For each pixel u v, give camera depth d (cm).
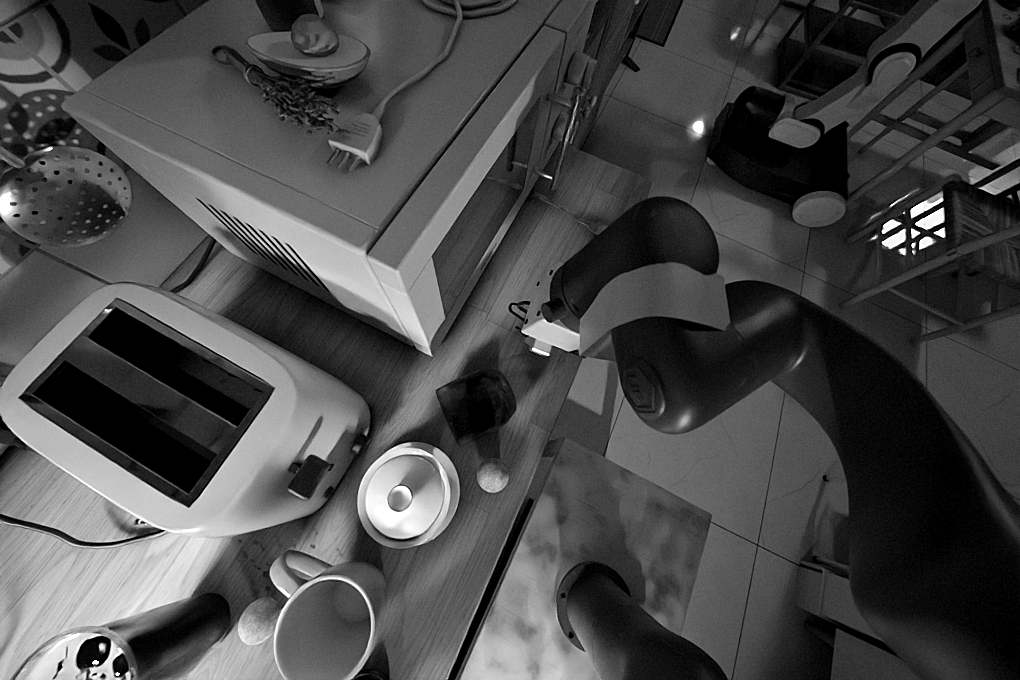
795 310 24.1
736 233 172.6
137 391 29.9
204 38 35.3
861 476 21.0
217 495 27.7
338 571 34.0
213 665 37.7
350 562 37.6
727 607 115.2
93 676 26.5
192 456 34.7
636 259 22.5
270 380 31.2
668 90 207.7
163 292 33.6
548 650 56.0
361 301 41.4
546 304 31.6
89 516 41.7
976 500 14.6
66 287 42.2
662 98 204.6
